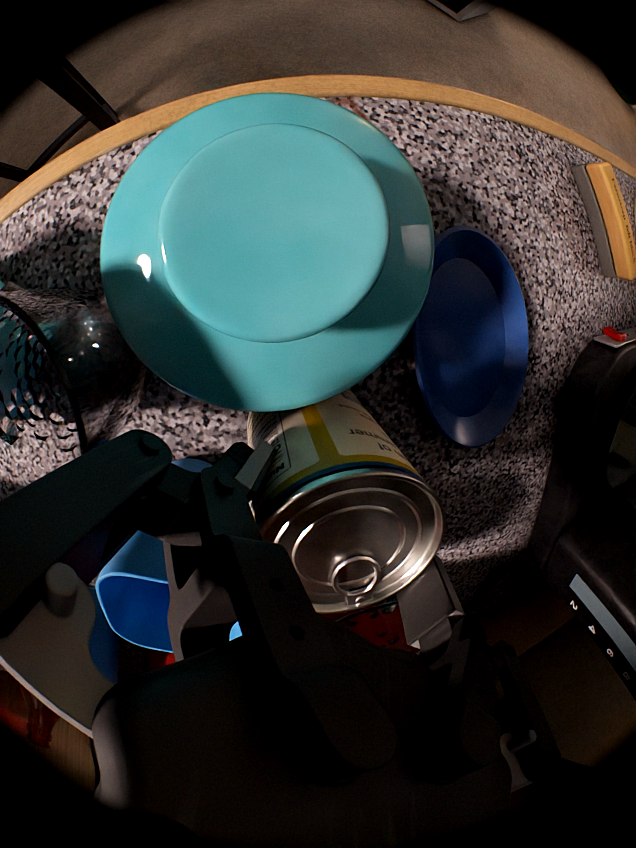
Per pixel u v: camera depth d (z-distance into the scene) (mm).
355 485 93
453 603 90
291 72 637
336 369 105
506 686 61
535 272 180
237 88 100
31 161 509
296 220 64
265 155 55
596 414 190
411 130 128
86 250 122
